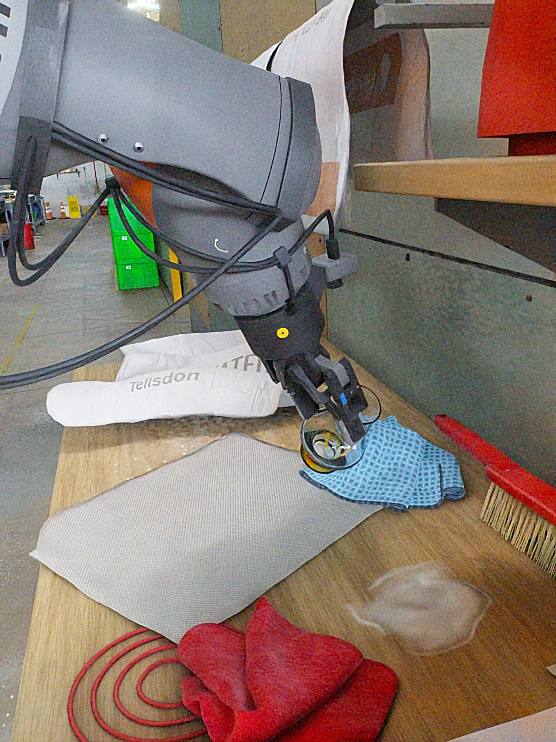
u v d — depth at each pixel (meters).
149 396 0.924
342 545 0.661
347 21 0.668
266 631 0.516
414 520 0.698
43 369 0.379
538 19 0.388
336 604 0.574
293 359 0.587
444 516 0.702
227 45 2.028
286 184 0.428
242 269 0.479
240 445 0.902
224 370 0.939
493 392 0.783
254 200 0.425
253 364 1.069
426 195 0.386
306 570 0.624
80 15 0.341
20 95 0.328
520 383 0.725
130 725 0.462
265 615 0.535
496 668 0.493
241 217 0.450
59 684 0.503
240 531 0.693
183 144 0.380
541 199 0.283
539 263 0.490
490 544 0.647
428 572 0.609
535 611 0.551
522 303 0.701
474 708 0.459
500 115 0.418
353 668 0.489
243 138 0.398
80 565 0.648
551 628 0.530
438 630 0.535
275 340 0.549
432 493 0.735
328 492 0.759
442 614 0.553
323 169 0.694
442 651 0.513
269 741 0.432
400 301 1.012
